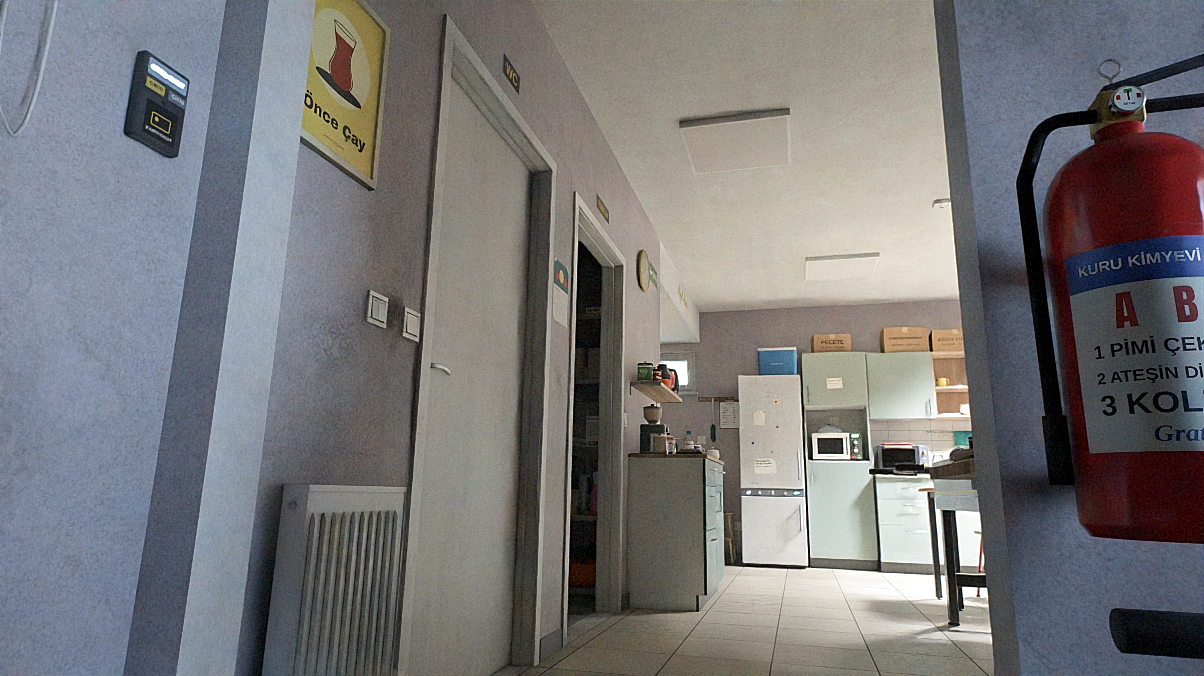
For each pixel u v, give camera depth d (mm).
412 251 1972
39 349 993
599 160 3984
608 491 4117
